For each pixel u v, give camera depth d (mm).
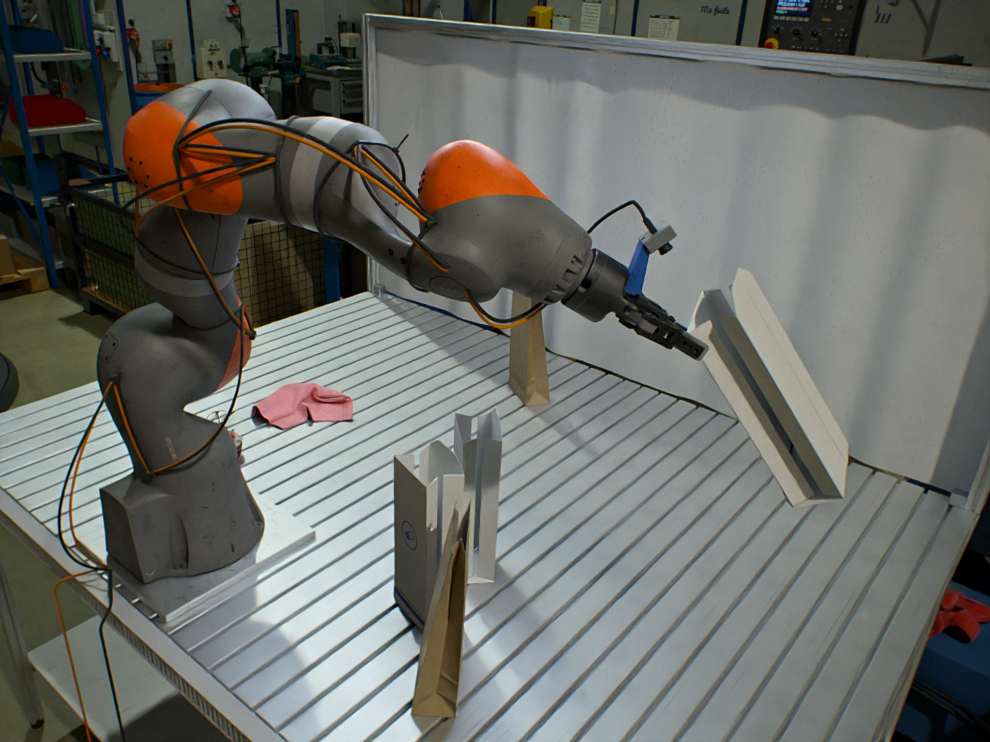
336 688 1192
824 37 3783
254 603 1344
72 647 2124
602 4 7687
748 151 1779
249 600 1350
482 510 1363
